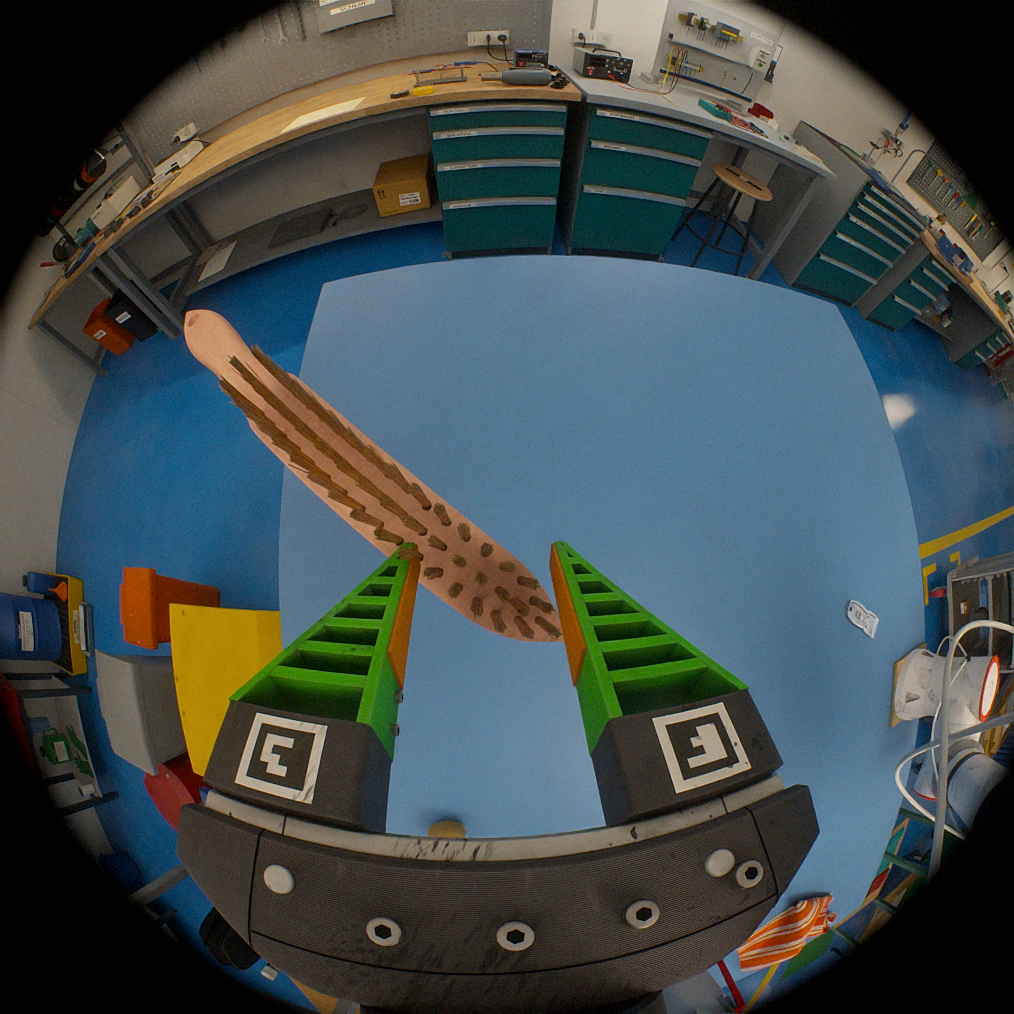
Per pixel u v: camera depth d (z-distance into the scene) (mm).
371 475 137
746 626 439
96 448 1297
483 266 572
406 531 138
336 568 446
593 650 86
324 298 555
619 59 667
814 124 821
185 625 546
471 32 622
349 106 680
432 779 385
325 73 687
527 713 411
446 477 478
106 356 1485
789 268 1569
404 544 126
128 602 734
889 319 1545
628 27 593
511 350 527
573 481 481
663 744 61
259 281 1554
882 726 385
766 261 1443
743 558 462
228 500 1249
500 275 567
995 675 191
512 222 1346
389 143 1276
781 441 507
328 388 508
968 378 1746
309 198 1493
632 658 89
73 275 593
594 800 381
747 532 470
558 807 378
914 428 1463
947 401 1584
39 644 674
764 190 1046
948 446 1465
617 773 60
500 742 401
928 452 1430
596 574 115
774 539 469
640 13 490
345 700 75
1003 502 1406
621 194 1160
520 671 424
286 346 1427
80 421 1347
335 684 71
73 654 884
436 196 1468
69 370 1134
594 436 497
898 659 417
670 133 838
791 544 468
